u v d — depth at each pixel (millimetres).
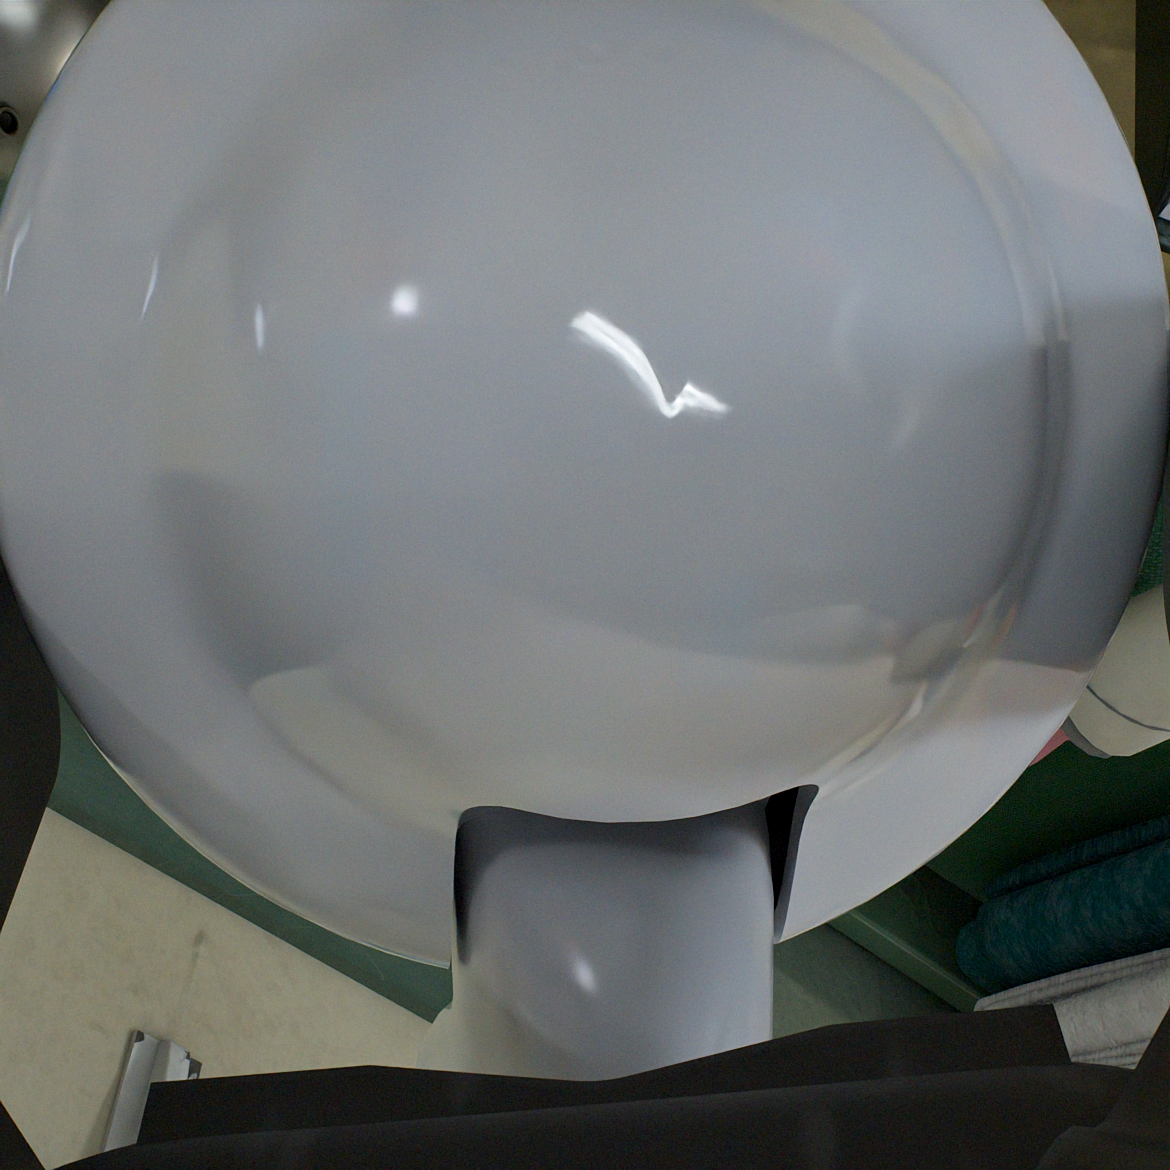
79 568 127
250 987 738
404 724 119
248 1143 79
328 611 117
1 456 127
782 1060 81
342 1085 82
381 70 117
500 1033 130
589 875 128
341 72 118
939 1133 75
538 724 117
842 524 114
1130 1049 831
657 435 111
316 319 113
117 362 123
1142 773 883
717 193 112
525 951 128
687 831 132
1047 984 879
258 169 118
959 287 118
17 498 127
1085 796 899
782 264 112
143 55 124
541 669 115
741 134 113
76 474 125
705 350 111
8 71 592
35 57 593
